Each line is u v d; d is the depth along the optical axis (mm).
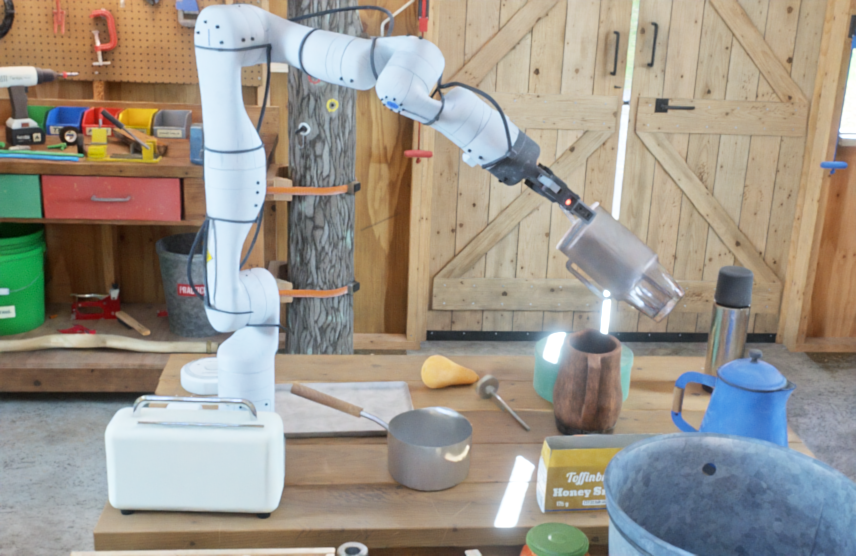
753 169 4201
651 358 2250
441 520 1572
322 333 3493
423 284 4195
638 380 2129
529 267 4235
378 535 1546
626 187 4170
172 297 3638
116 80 3736
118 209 3251
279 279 3458
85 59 3703
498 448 1808
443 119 1373
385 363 2152
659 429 1912
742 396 1696
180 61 3738
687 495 1263
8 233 3765
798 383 4044
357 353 4122
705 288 4324
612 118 4056
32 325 3669
